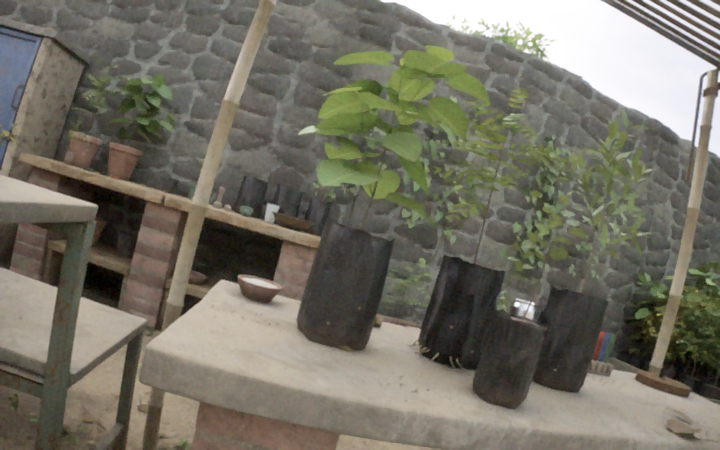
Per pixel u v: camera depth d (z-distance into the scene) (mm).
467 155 3015
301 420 518
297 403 515
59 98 2385
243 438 555
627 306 3264
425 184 746
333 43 2857
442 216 2996
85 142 2298
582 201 3170
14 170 2126
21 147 2134
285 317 868
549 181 3108
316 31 2841
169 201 2106
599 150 862
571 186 3166
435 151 2889
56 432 593
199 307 735
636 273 3293
